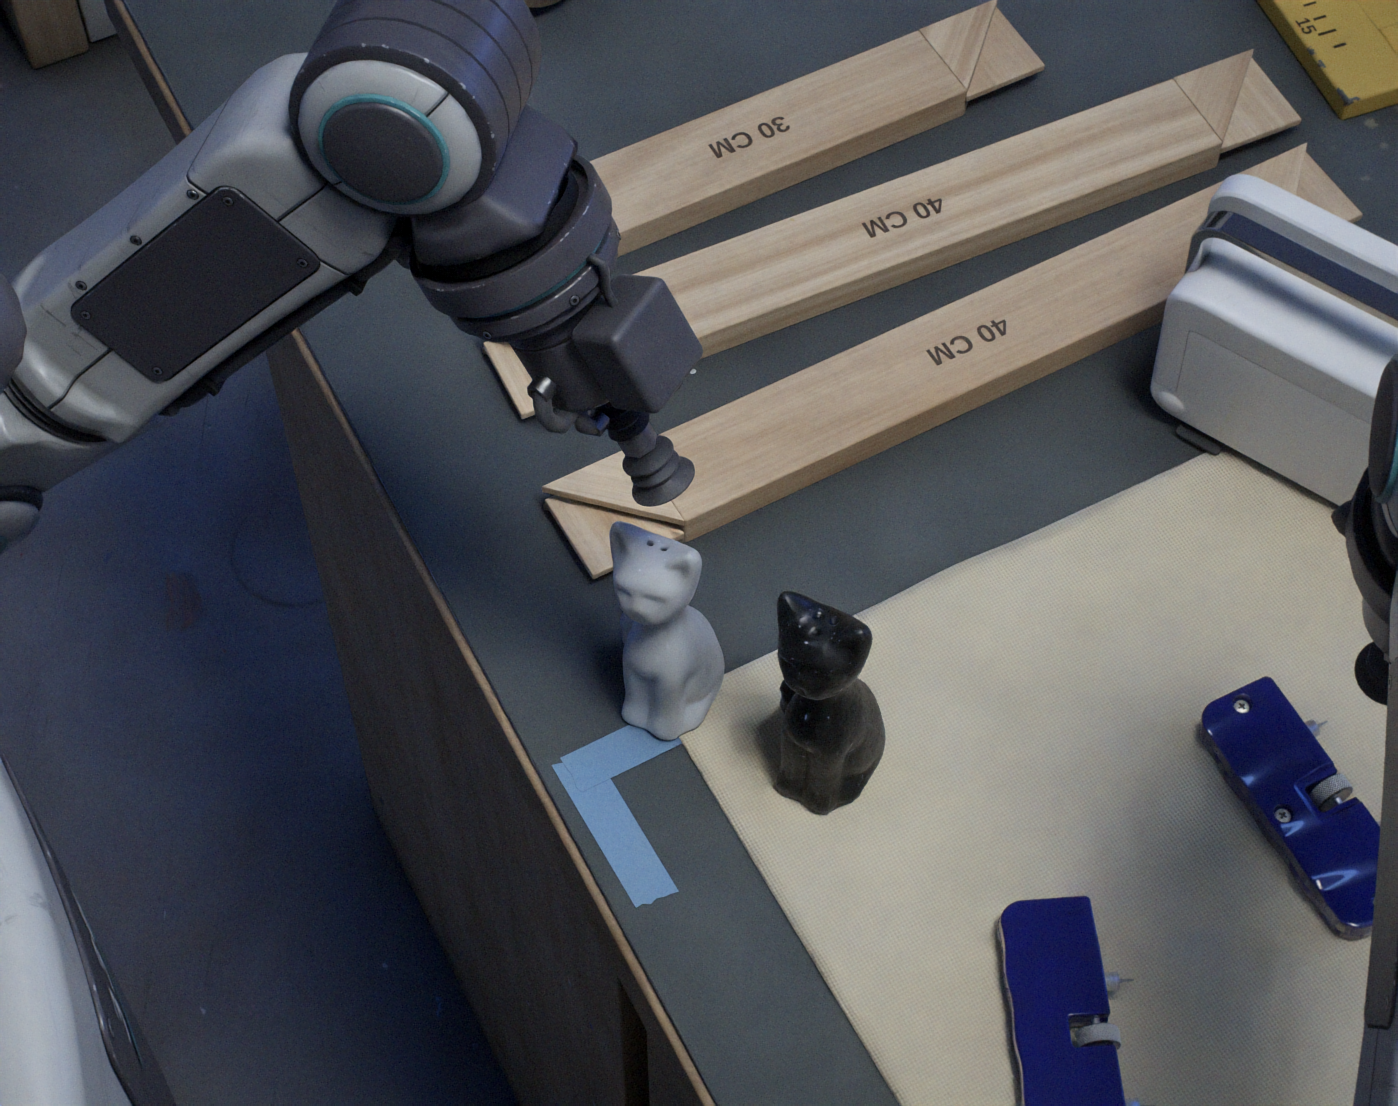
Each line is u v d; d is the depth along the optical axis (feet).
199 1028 6.244
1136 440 3.579
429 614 3.557
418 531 3.510
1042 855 3.220
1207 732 3.265
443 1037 6.224
